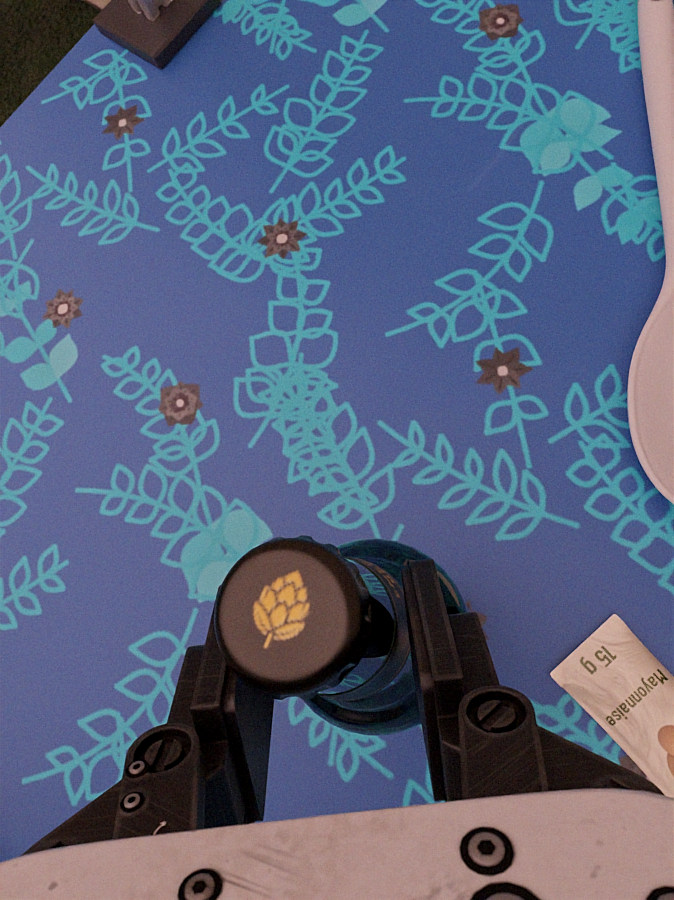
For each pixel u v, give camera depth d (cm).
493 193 40.3
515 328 38.0
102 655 37.5
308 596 12.8
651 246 37.8
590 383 36.5
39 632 38.5
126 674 37.0
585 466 35.5
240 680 13.5
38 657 38.2
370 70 44.1
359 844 8.3
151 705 36.4
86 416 41.5
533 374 37.2
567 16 42.5
